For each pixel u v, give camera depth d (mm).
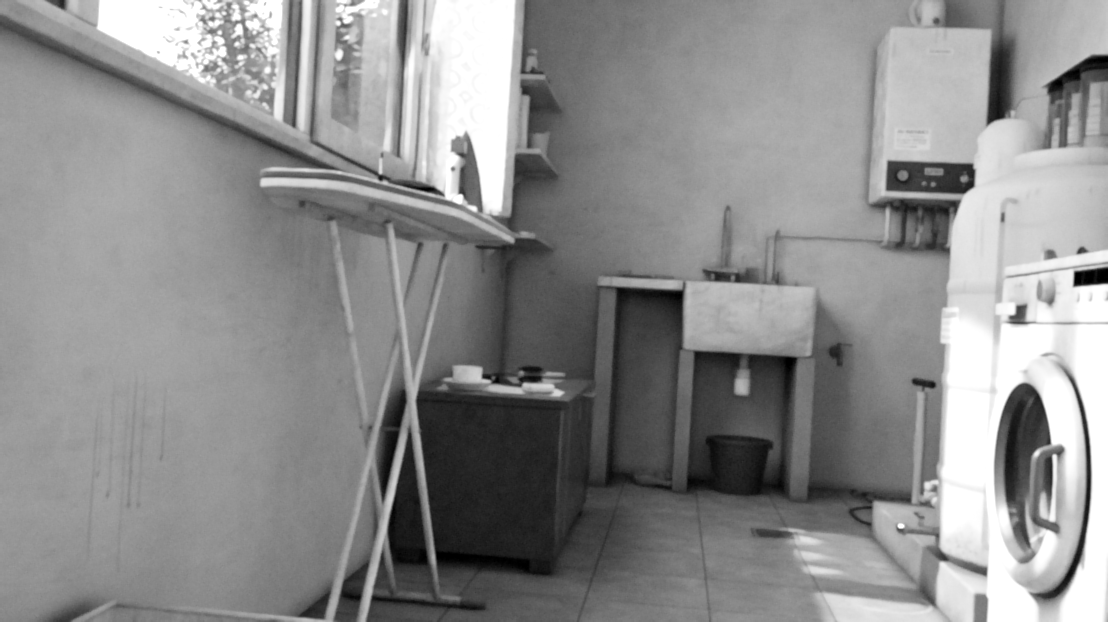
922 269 4436
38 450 1280
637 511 3685
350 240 2437
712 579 2762
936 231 4309
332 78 2338
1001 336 2427
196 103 1567
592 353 4610
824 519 3739
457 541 2721
